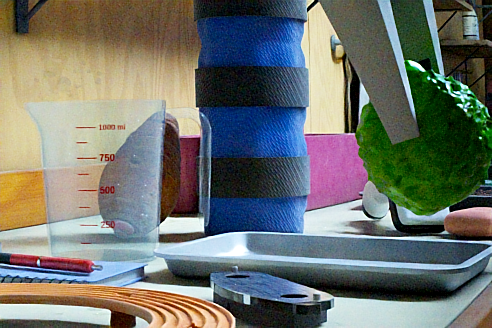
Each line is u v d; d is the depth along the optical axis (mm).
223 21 1053
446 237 1052
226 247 922
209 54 1069
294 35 1066
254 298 613
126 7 1480
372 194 1211
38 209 1267
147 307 574
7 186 1209
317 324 608
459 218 1033
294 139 1071
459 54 4351
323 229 1161
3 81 1225
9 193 1213
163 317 543
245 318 626
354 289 735
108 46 1438
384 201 1190
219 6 1048
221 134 1069
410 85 385
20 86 1256
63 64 1339
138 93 1518
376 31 361
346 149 1500
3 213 1204
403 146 378
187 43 1658
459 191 381
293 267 753
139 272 815
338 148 1468
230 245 929
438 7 3559
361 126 397
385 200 1182
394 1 427
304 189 1080
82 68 1380
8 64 1233
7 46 1230
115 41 1455
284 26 1052
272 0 1040
